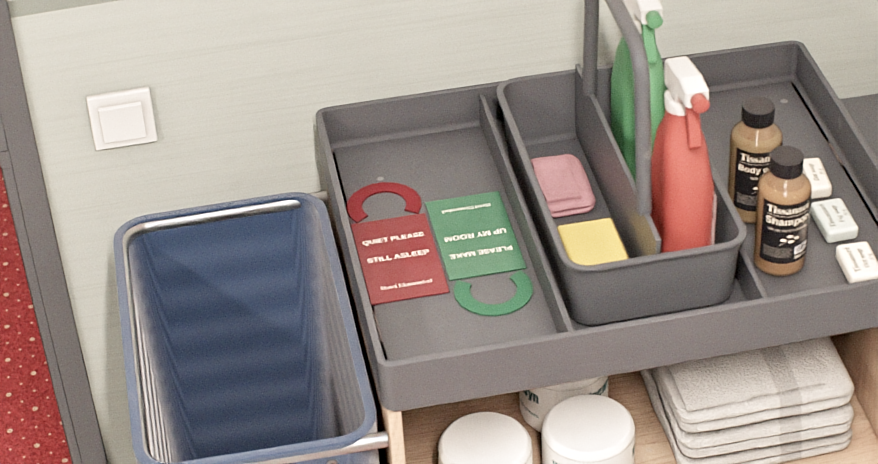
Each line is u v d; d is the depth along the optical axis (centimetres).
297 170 247.4
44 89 232.5
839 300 203.9
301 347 254.8
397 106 236.5
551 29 241.3
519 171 226.7
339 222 221.7
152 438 223.4
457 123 239.7
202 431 260.4
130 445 271.6
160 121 238.8
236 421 260.5
